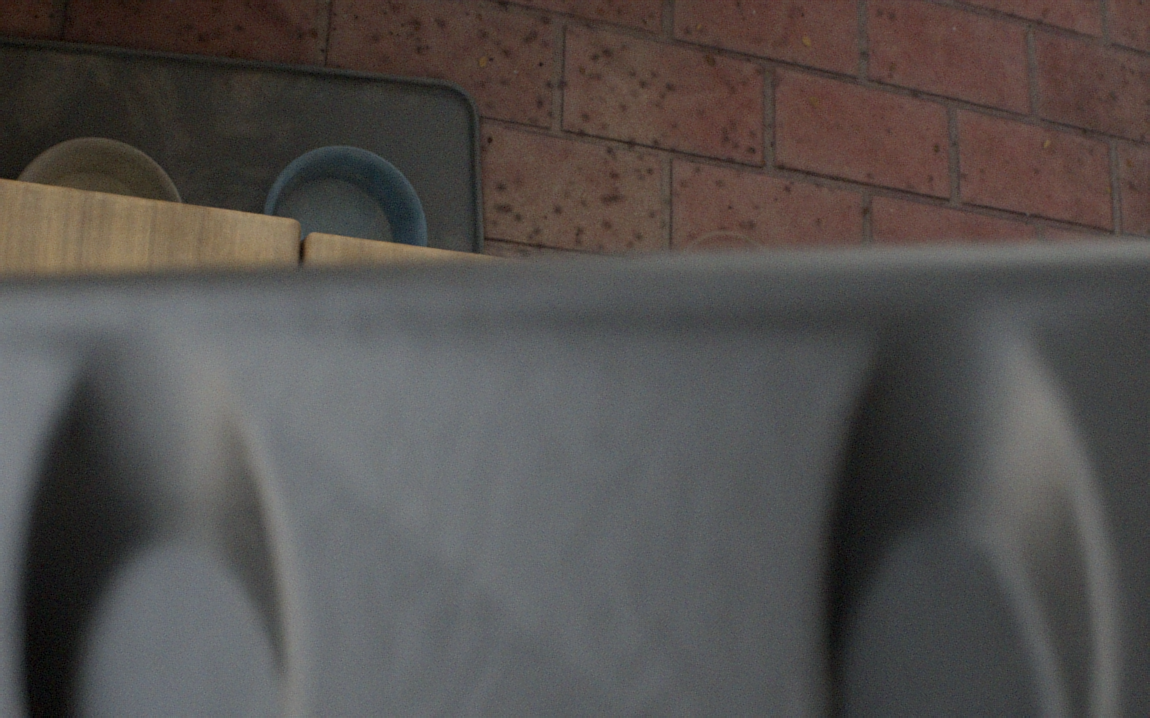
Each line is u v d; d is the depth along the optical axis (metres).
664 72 1.490
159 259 0.451
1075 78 1.708
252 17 1.331
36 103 1.239
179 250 0.453
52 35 1.260
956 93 1.633
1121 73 1.739
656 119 1.477
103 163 1.231
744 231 1.496
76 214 0.443
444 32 1.403
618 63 1.471
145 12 1.293
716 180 1.493
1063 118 1.690
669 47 1.496
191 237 0.456
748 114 1.520
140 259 0.448
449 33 1.405
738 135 1.512
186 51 1.302
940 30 1.639
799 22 1.565
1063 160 1.679
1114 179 1.709
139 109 1.273
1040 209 1.653
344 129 1.343
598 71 1.460
